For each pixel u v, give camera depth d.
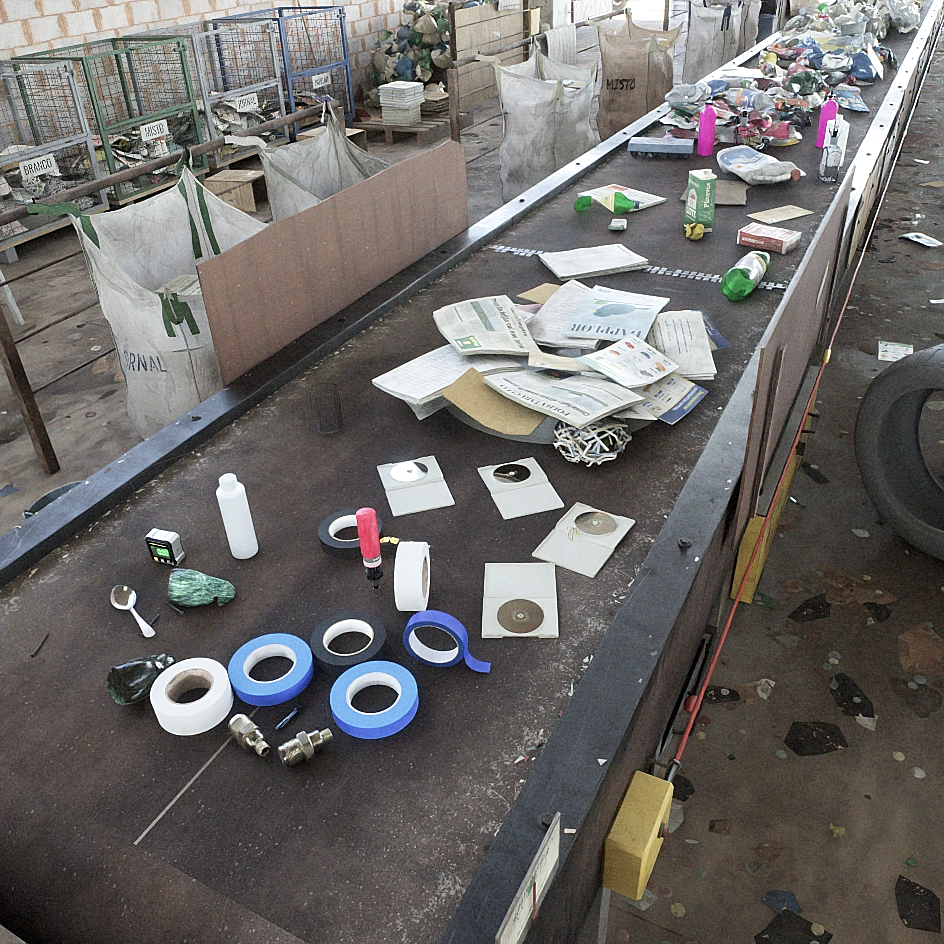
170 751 1.203
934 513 2.866
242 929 0.984
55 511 1.656
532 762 1.163
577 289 2.291
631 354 1.959
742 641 2.467
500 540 1.575
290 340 2.266
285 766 1.175
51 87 6.499
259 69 8.456
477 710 1.244
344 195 2.330
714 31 9.173
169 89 6.943
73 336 4.541
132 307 3.102
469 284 2.644
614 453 1.717
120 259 3.337
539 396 1.790
